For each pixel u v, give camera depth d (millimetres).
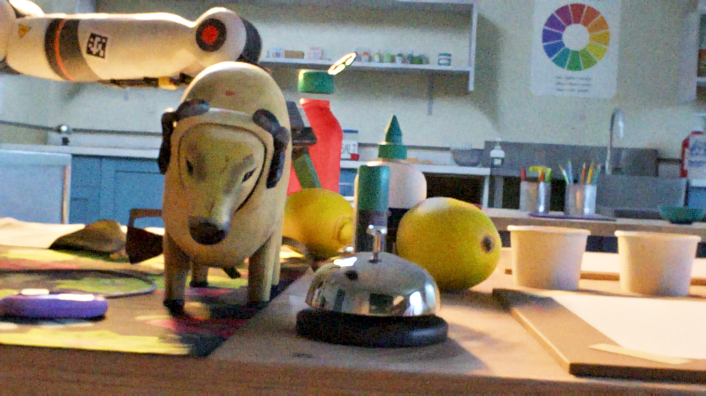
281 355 418
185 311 526
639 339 479
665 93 4709
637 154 4694
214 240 499
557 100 4744
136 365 407
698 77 4446
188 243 529
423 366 411
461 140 4778
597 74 4726
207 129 520
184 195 522
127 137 4851
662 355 434
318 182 956
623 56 4718
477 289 719
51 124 4909
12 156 2853
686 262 744
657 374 408
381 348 449
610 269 893
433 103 4783
